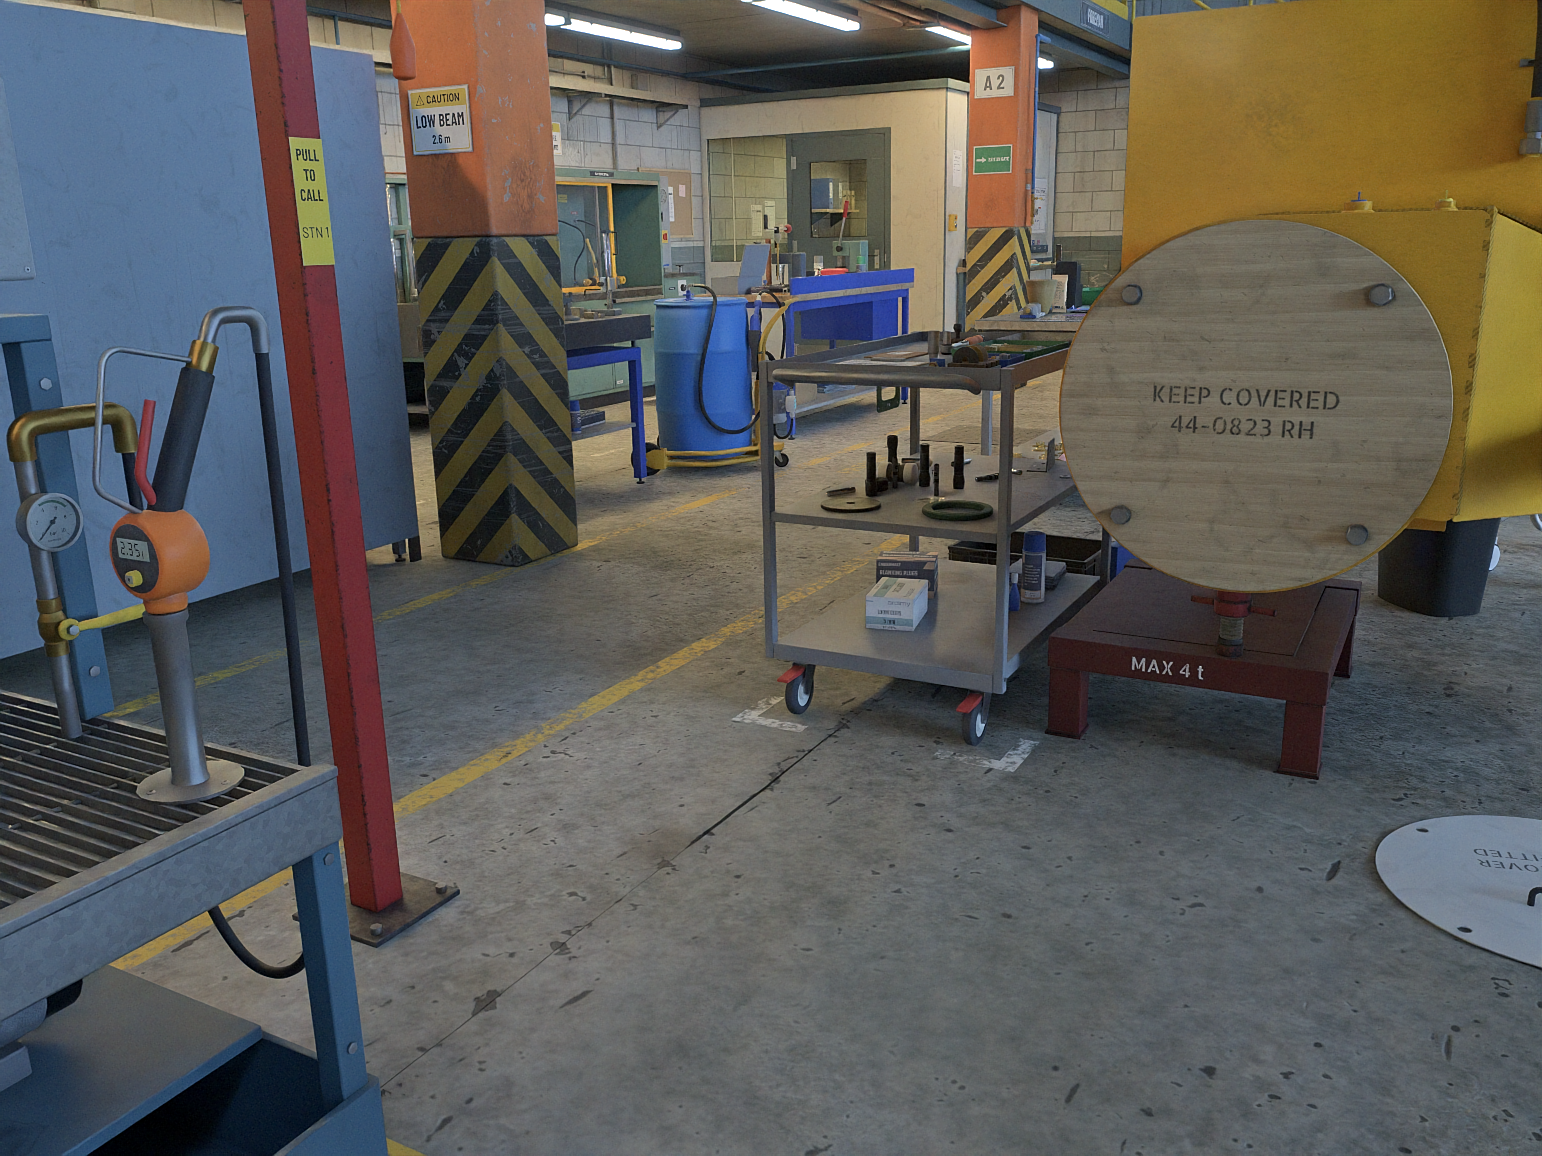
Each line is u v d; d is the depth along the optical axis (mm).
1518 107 2253
